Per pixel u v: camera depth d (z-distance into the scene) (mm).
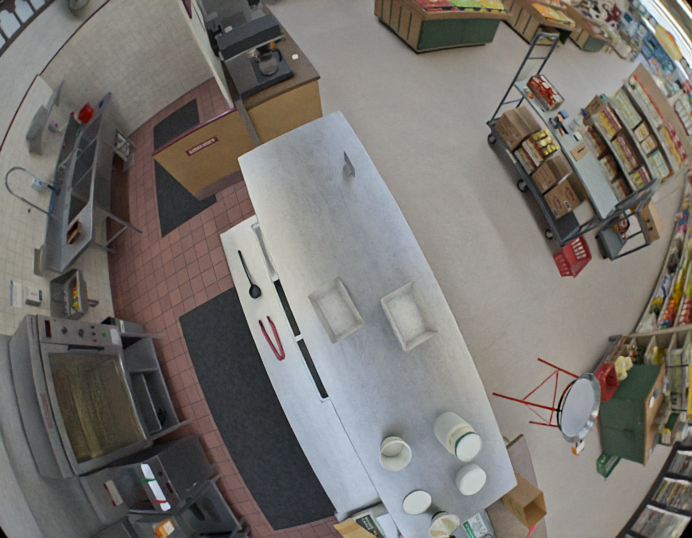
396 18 2742
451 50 2999
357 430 764
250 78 1585
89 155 1930
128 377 1443
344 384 801
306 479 1882
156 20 1762
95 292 1982
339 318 849
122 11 1324
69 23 1223
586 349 1989
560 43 3138
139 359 1949
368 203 937
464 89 2785
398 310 804
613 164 1794
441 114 2678
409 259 885
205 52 1144
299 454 1943
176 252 2418
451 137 2598
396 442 676
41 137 1149
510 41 3153
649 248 2175
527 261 2252
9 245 826
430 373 796
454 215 2386
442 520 647
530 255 2264
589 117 2512
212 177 2142
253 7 2217
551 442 1794
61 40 1188
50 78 1159
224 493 1843
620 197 1843
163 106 2953
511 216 2365
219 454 1948
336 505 1092
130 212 2579
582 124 2695
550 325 2091
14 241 897
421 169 2509
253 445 1966
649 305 1864
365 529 991
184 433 1993
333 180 964
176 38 2169
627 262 2164
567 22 2462
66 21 1122
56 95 1239
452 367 796
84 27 1077
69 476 509
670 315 1341
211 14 1476
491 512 829
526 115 2066
